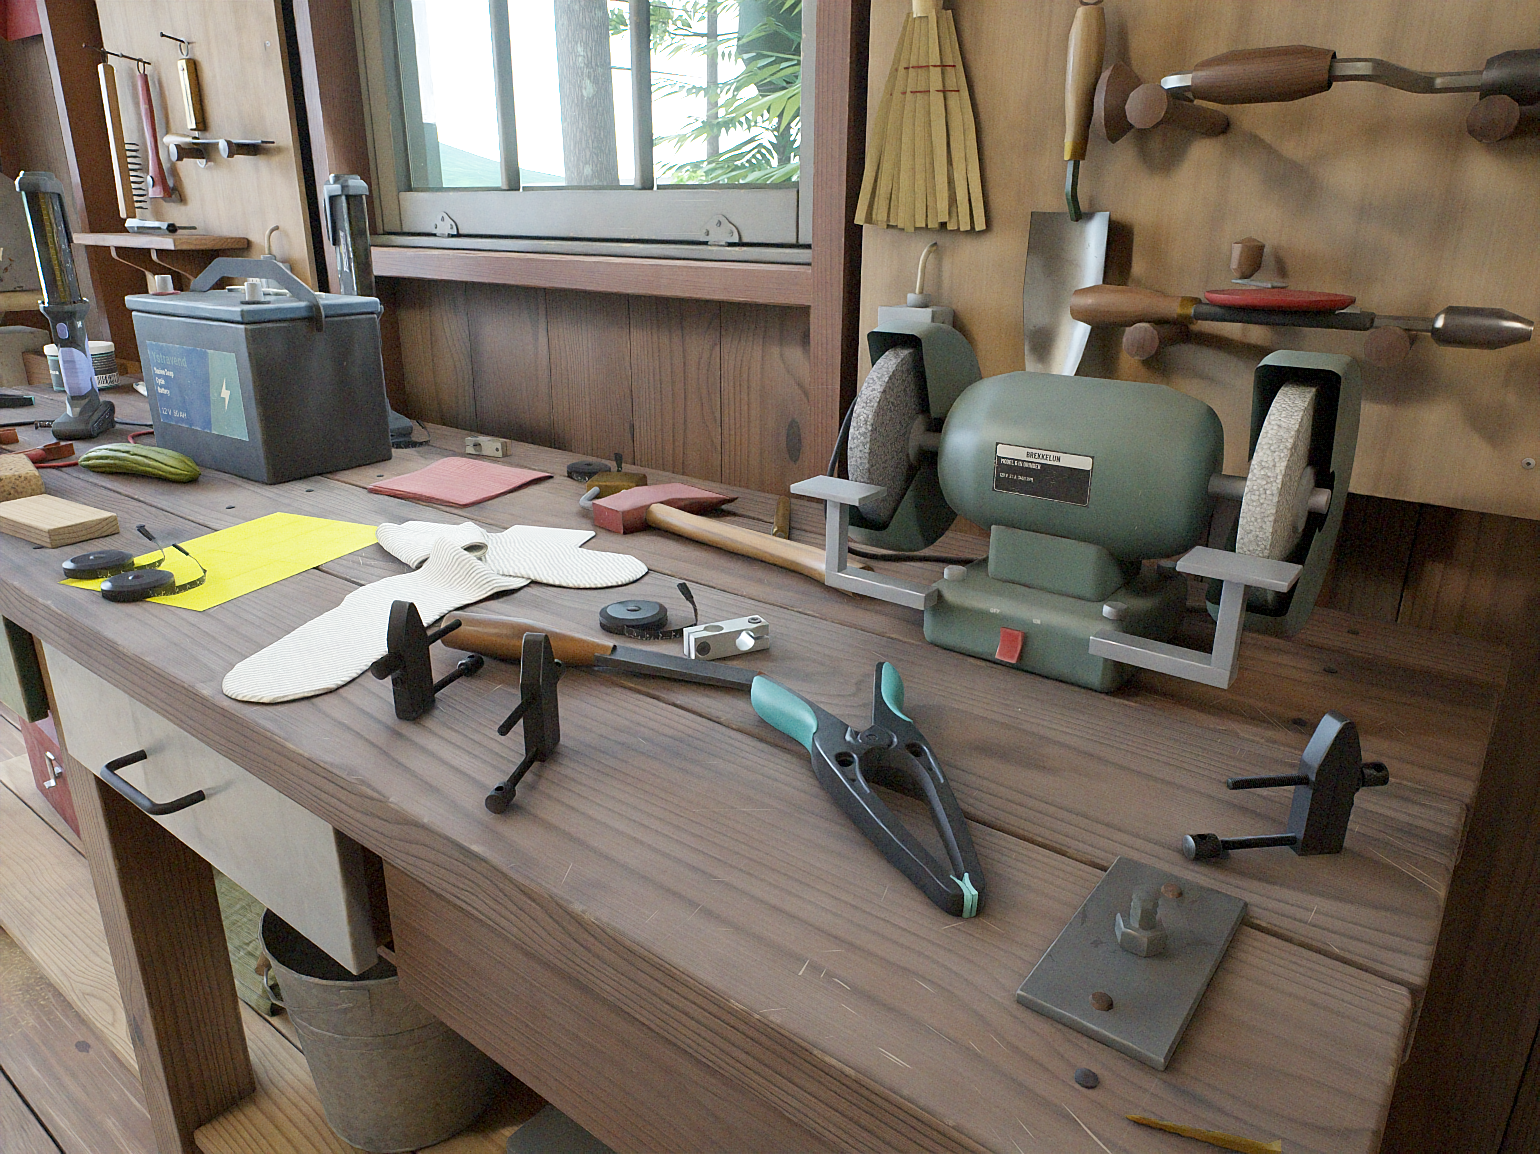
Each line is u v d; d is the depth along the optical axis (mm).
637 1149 564
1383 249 752
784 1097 414
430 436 1458
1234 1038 401
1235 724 650
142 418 1565
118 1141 1396
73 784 1045
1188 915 463
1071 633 685
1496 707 711
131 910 1050
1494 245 712
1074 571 715
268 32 1534
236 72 1614
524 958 587
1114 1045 394
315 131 1547
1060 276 896
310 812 667
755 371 1266
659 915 469
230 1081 1180
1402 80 642
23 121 2397
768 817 546
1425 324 694
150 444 1393
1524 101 651
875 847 520
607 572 901
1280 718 658
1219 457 695
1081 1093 376
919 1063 388
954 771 592
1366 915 473
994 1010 414
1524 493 737
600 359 1426
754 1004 417
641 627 777
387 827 566
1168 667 629
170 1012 1105
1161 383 872
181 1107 1138
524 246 1407
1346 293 773
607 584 875
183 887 1089
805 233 1145
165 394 1269
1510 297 714
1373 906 479
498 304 1529
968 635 734
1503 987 924
